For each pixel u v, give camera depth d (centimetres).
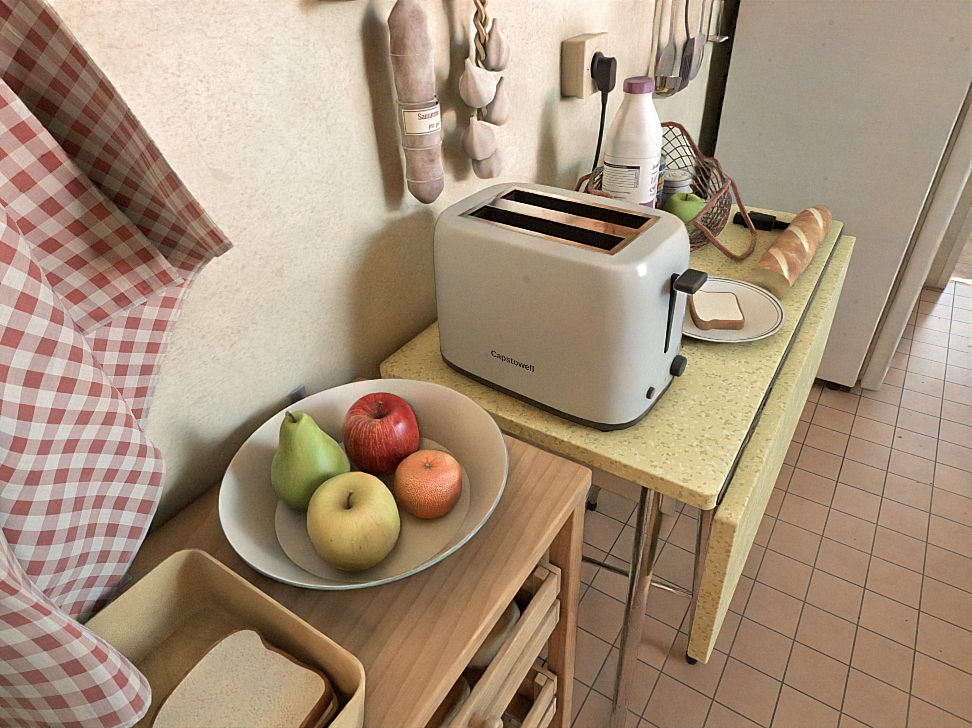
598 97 108.5
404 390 64.7
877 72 137.0
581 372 60.6
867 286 161.1
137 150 37.7
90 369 38.6
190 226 38.7
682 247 59.2
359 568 49.7
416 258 78.4
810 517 146.5
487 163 77.0
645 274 54.6
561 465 60.8
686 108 150.7
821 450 164.2
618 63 111.2
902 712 110.5
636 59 117.3
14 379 34.5
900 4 129.0
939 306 218.6
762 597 130.2
